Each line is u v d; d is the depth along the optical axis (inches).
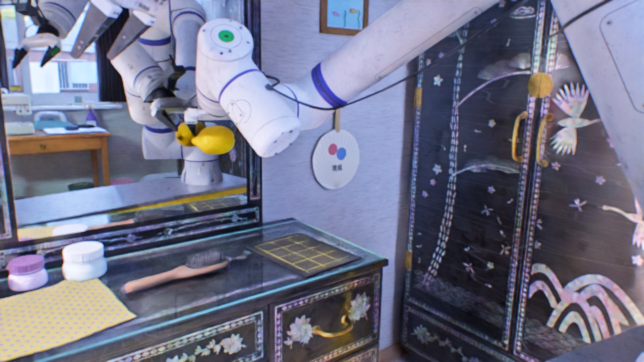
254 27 48.19
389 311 72.84
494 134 54.89
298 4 53.31
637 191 21.99
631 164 21.60
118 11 21.44
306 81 36.12
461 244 60.43
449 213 61.45
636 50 19.87
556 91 48.56
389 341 74.13
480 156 56.74
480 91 55.77
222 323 34.43
